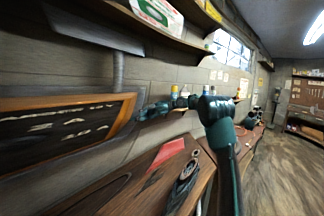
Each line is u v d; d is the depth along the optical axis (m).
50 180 0.466
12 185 0.441
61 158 0.357
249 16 1.218
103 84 0.446
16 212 0.462
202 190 0.422
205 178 0.446
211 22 0.673
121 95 0.409
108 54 0.445
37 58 0.403
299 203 0.998
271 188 0.992
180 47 0.593
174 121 0.687
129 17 0.372
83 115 0.349
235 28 1.264
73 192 0.501
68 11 0.420
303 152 1.571
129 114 0.443
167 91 0.621
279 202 0.944
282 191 1.007
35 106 0.325
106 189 0.483
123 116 0.386
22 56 0.397
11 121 0.320
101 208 0.444
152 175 0.474
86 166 0.490
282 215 0.902
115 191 0.469
